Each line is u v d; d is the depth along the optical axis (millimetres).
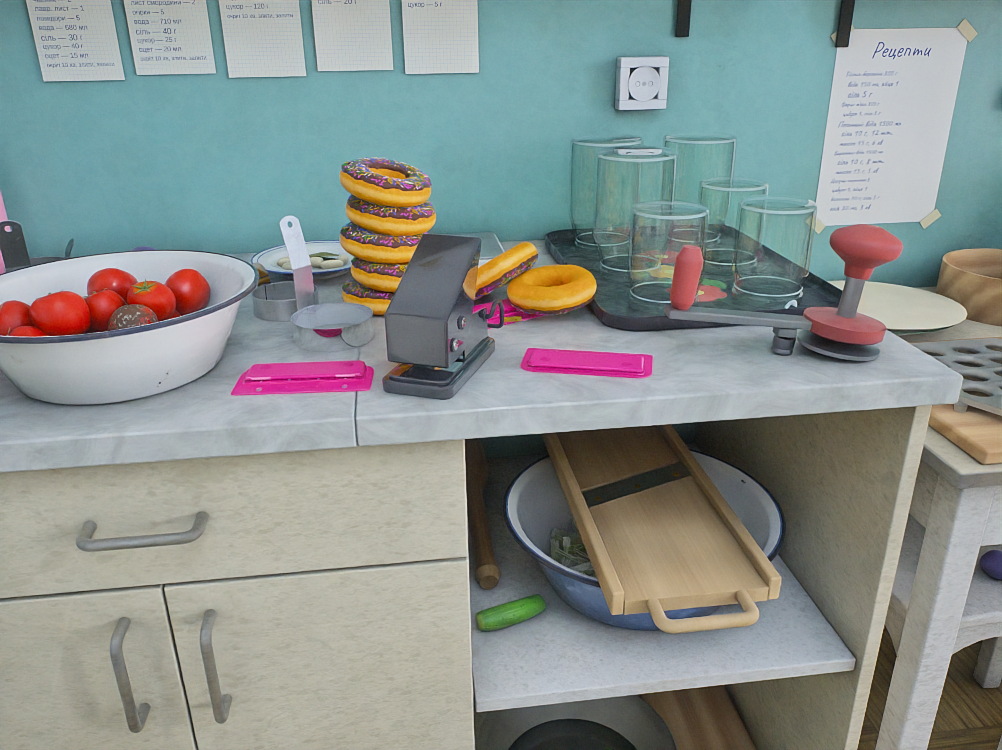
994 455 847
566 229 1282
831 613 1031
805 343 837
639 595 892
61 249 1211
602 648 997
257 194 1217
